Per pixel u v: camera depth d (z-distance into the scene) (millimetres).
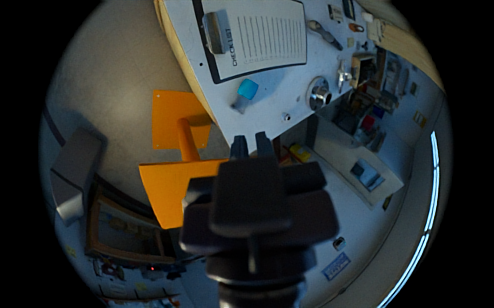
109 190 951
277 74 310
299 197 63
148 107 850
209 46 184
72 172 258
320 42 287
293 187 69
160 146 1114
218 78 244
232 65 238
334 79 450
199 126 1231
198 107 1104
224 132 347
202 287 1278
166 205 435
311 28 221
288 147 2434
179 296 966
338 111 2806
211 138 1415
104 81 459
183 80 888
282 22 202
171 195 418
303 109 464
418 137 1130
